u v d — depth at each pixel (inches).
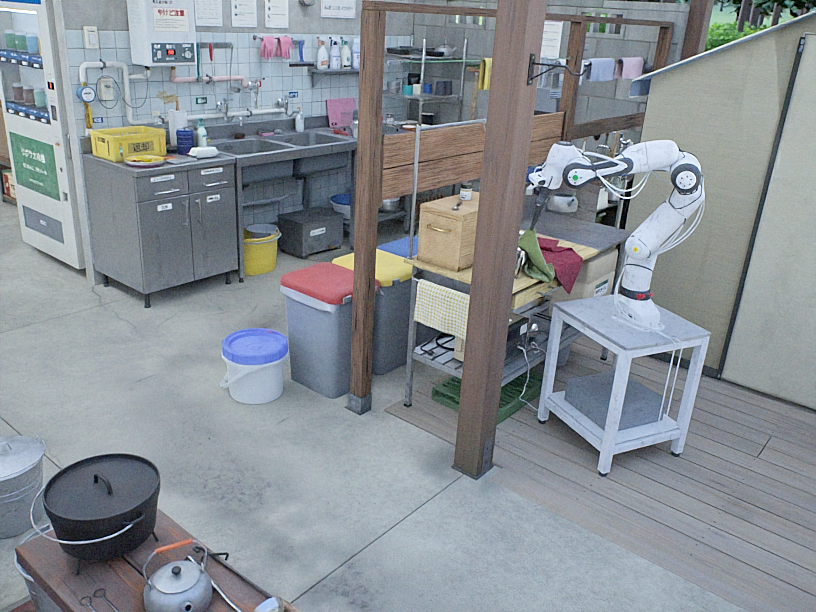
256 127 206.13
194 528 100.96
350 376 137.60
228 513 104.30
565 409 124.95
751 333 144.00
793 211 133.33
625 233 146.14
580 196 152.95
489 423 113.05
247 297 180.45
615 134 210.36
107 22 165.76
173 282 172.42
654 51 197.18
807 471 121.90
